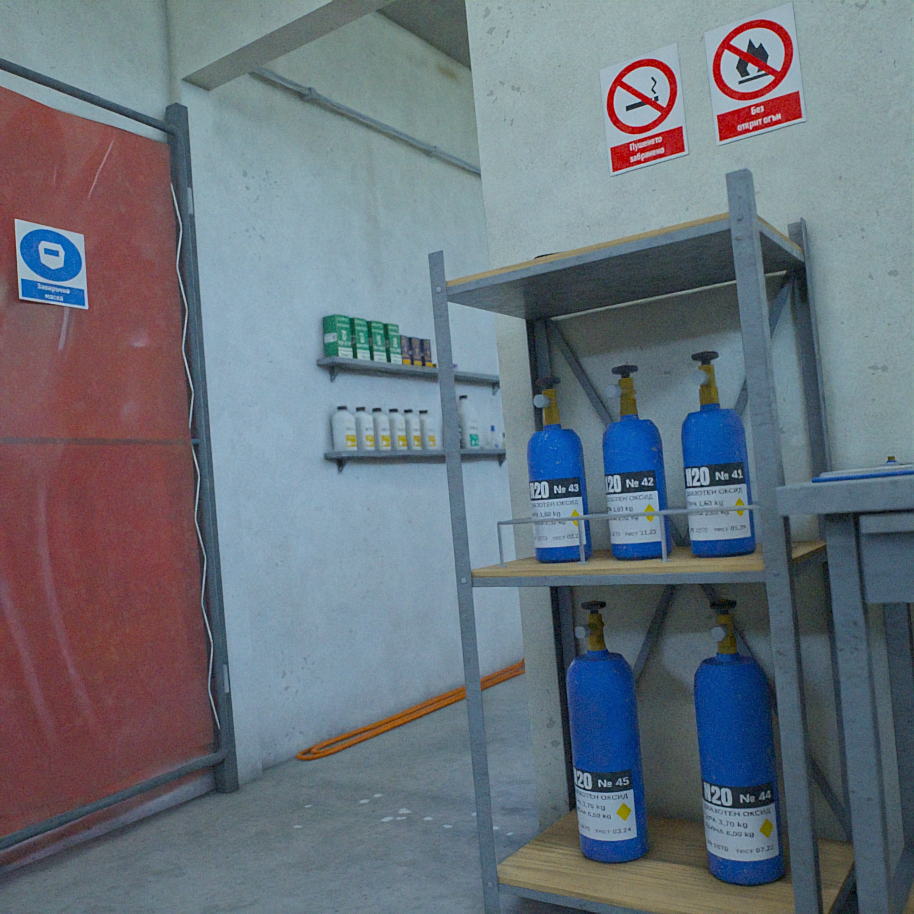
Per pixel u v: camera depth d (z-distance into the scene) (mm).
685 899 1517
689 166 1863
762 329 1381
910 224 1629
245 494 2907
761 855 1536
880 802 1211
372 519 3426
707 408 1581
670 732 1909
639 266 1608
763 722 1555
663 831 1823
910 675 1553
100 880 2055
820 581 1731
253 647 2873
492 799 2398
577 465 1731
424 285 3860
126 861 2161
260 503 2957
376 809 2397
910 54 1621
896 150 1639
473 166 4195
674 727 1903
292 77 3278
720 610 1614
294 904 1853
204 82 2807
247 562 2886
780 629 1373
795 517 1756
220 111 2966
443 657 3723
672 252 1527
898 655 1564
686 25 1859
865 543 1205
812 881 1350
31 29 2409
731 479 1535
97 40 2585
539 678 2087
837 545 1235
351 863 2046
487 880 1684
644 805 1722
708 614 1858
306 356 3206
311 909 1824
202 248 2785
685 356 1876
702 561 1505
